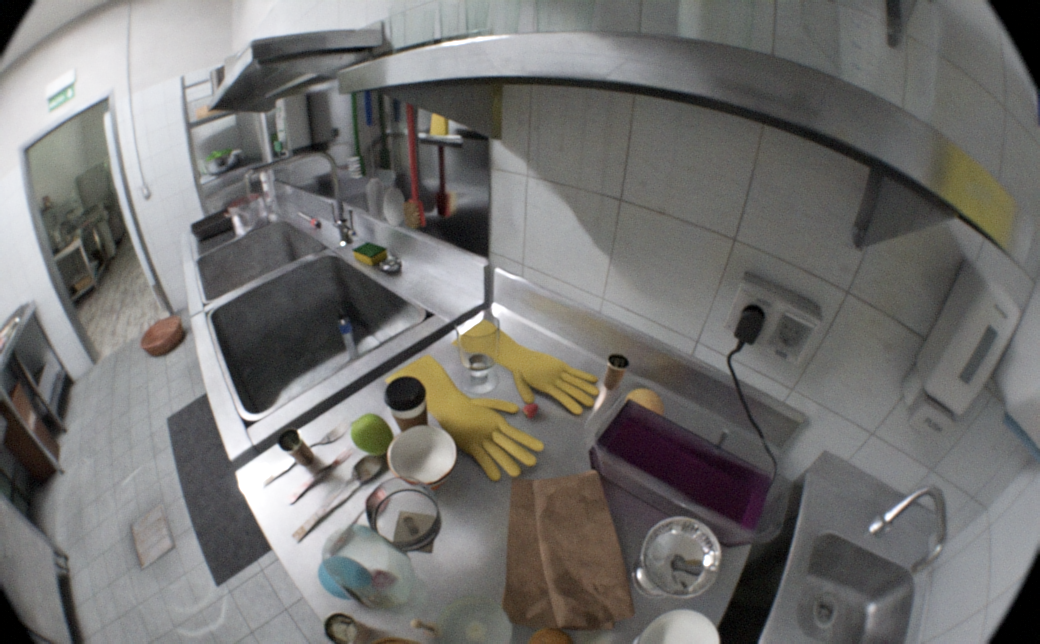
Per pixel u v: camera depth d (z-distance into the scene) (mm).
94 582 440
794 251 397
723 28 308
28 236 701
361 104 885
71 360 1338
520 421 598
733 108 363
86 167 3067
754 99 155
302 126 1143
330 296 1189
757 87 149
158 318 2170
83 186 2772
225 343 887
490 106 601
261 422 548
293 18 935
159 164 1665
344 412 591
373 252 1033
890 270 292
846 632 264
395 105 794
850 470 409
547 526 430
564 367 691
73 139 2215
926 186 93
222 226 1373
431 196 867
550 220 674
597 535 417
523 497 479
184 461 1215
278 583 901
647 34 175
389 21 664
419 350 777
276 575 925
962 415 216
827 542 378
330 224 1342
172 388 1585
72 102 668
